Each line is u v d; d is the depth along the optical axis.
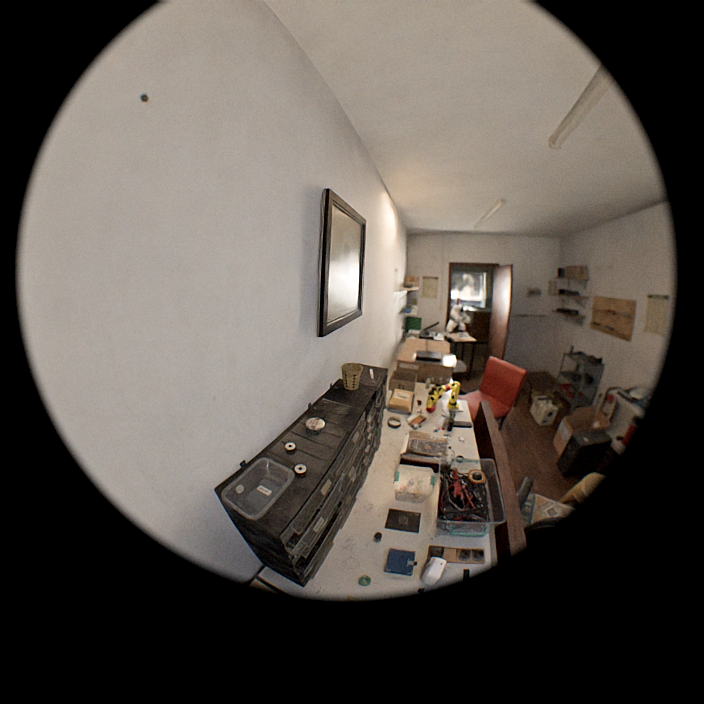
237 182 0.354
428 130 0.910
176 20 0.117
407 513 0.501
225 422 0.315
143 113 0.157
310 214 0.616
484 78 0.486
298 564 0.191
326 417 0.569
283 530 0.183
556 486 0.595
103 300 0.150
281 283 0.502
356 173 0.996
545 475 0.761
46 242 0.077
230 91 0.286
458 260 3.427
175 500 0.154
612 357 1.124
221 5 0.166
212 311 0.319
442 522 0.388
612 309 1.265
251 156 0.377
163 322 0.233
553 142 0.643
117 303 0.168
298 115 0.509
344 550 0.336
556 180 1.028
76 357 0.104
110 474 0.085
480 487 0.492
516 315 2.894
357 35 0.408
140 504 0.097
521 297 2.933
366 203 1.169
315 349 0.666
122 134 0.140
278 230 0.483
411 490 0.634
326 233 0.654
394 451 0.932
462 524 0.344
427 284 3.649
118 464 0.104
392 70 0.556
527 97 0.489
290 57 0.419
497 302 2.864
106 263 0.154
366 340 1.257
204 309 0.304
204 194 0.291
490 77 0.471
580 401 1.351
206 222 0.302
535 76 0.371
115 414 0.133
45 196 0.067
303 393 0.592
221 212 0.329
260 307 0.434
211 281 0.318
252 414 0.387
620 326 1.086
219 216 0.326
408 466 0.782
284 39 0.373
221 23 0.193
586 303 1.827
